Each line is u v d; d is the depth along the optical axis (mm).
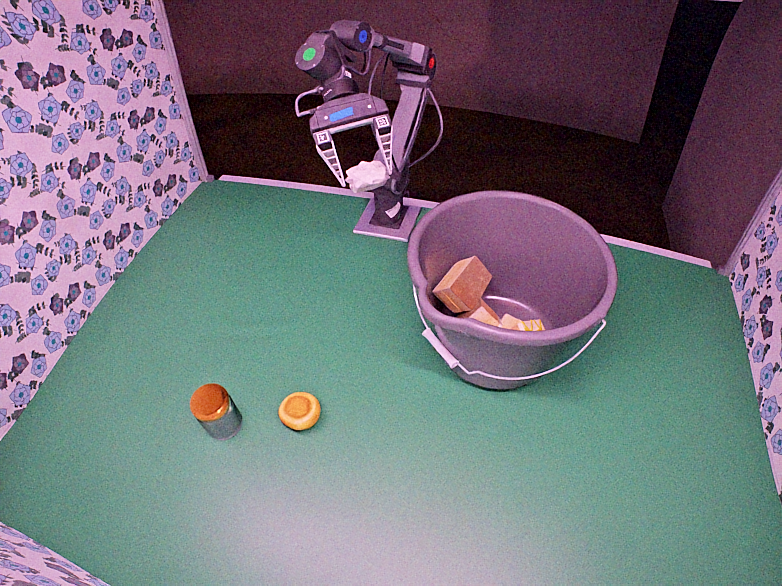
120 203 1007
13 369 753
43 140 726
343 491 708
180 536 642
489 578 603
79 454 729
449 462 739
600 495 679
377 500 697
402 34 3228
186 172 1241
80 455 727
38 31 660
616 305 954
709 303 949
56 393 820
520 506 680
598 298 693
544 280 888
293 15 3302
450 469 730
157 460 735
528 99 3339
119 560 601
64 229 842
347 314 957
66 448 735
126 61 877
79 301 930
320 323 943
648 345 879
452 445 759
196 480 714
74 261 893
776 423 685
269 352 897
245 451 755
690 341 879
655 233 2509
